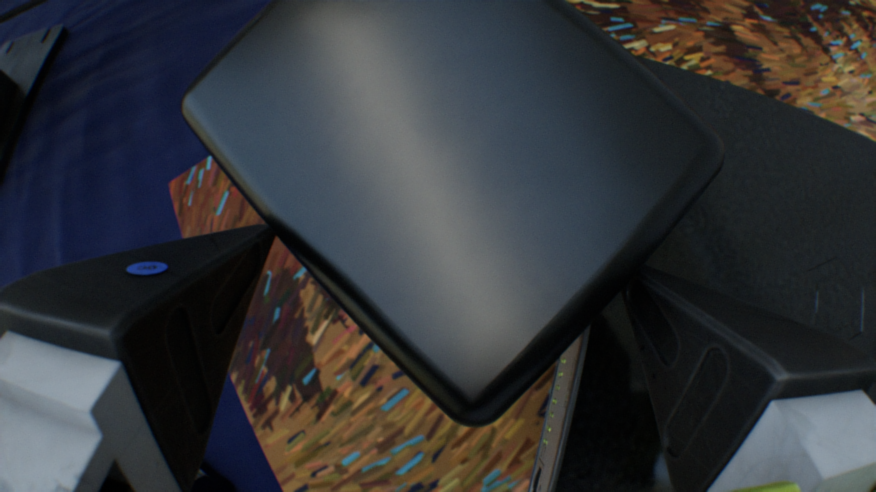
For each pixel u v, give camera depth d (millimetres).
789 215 138
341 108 90
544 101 88
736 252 135
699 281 132
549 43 89
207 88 92
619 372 126
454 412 84
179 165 197
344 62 91
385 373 171
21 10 129
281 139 89
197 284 61
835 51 213
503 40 90
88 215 191
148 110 206
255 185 89
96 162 200
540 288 84
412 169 88
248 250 82
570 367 141
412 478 161
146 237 187
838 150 144
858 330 127
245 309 82
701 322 72
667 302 83
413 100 89
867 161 143
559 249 85
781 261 133
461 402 83
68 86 217
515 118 88
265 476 160
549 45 89
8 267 185
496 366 83
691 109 88
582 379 126
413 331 84
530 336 84
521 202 86
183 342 58
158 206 191
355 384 170
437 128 88
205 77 92
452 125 88
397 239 86
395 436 165
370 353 173
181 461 54
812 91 204
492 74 89
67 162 201
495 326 84
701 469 65
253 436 165
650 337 89
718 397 64
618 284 86
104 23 230
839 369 53
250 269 86
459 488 159
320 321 176
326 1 93
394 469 161
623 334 129
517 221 86
